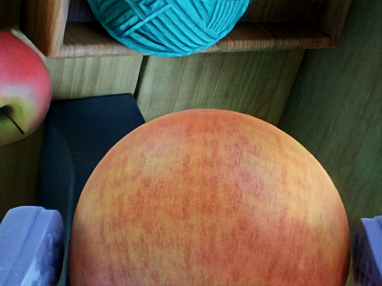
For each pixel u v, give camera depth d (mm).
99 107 428
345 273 138
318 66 550
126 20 329
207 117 141
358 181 528
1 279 120
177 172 127
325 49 542
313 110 559
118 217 127
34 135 423
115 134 421
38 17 352
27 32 366
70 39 360
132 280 122
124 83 443
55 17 340
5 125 340
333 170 548
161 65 453
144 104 463
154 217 124
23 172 434
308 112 564
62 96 419
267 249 121
